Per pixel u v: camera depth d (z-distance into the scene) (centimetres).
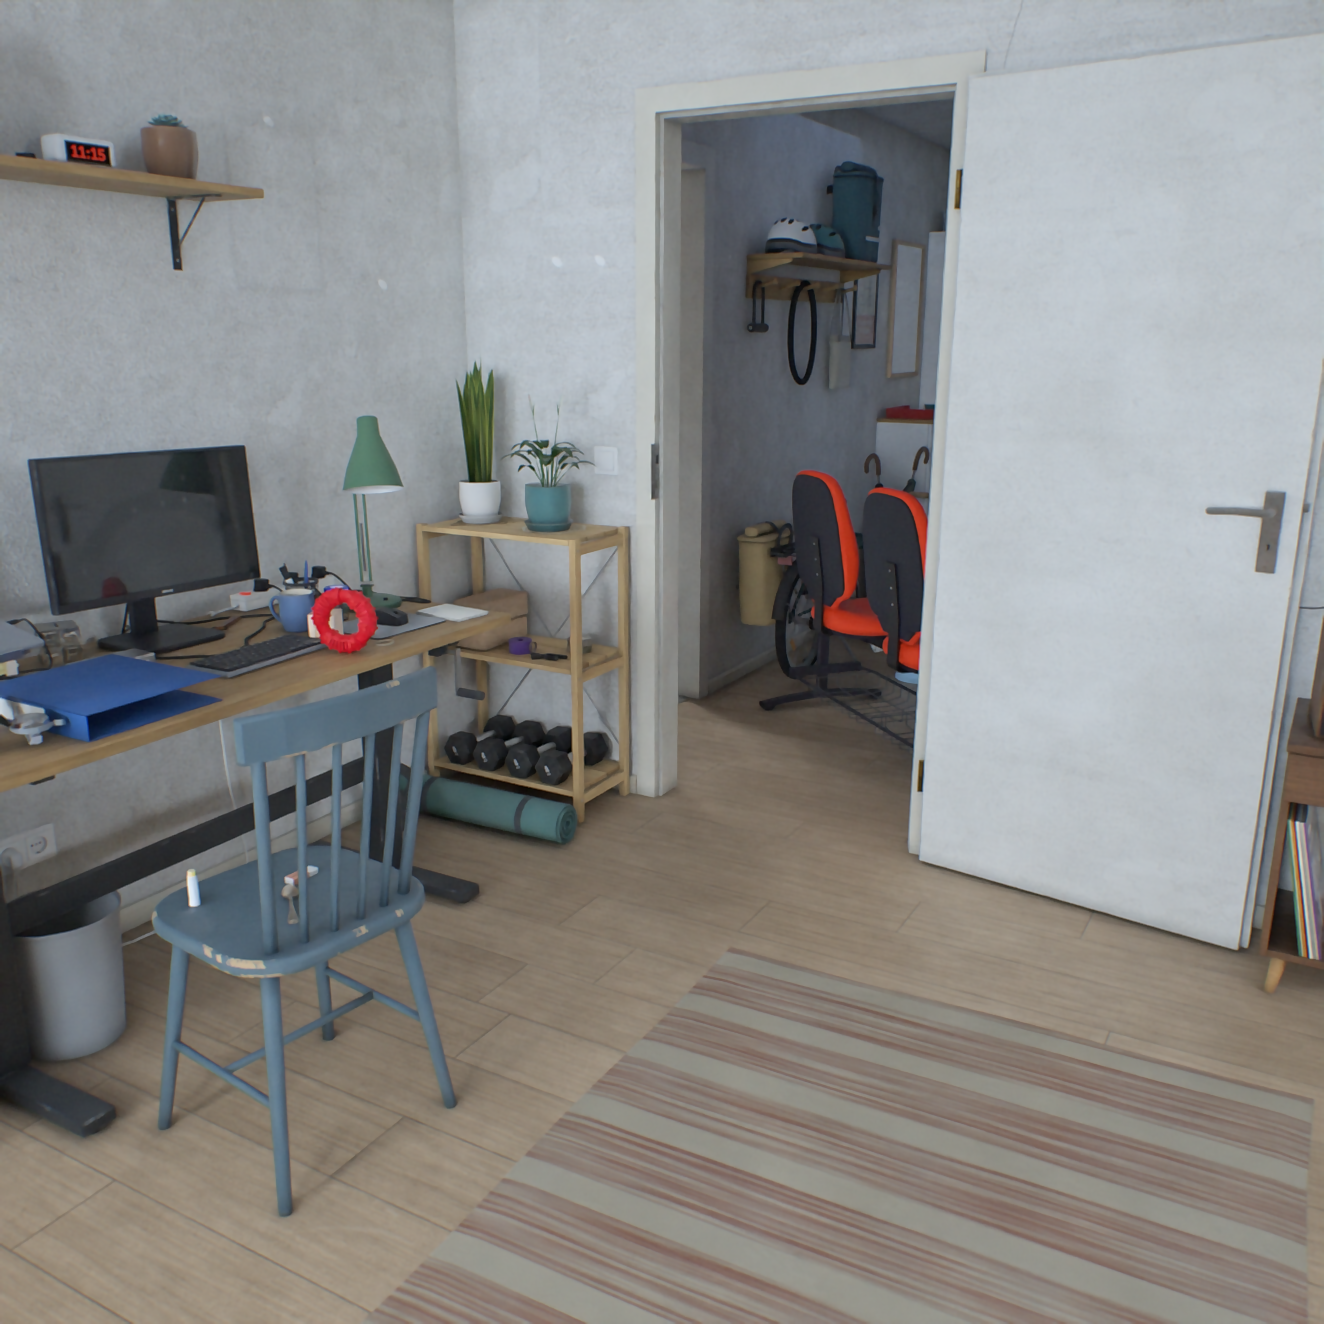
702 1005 263.4
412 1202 204.3
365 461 273.0
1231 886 284.9
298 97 309.0
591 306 353.9
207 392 297.1
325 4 312.5
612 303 350.2
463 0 351.5
